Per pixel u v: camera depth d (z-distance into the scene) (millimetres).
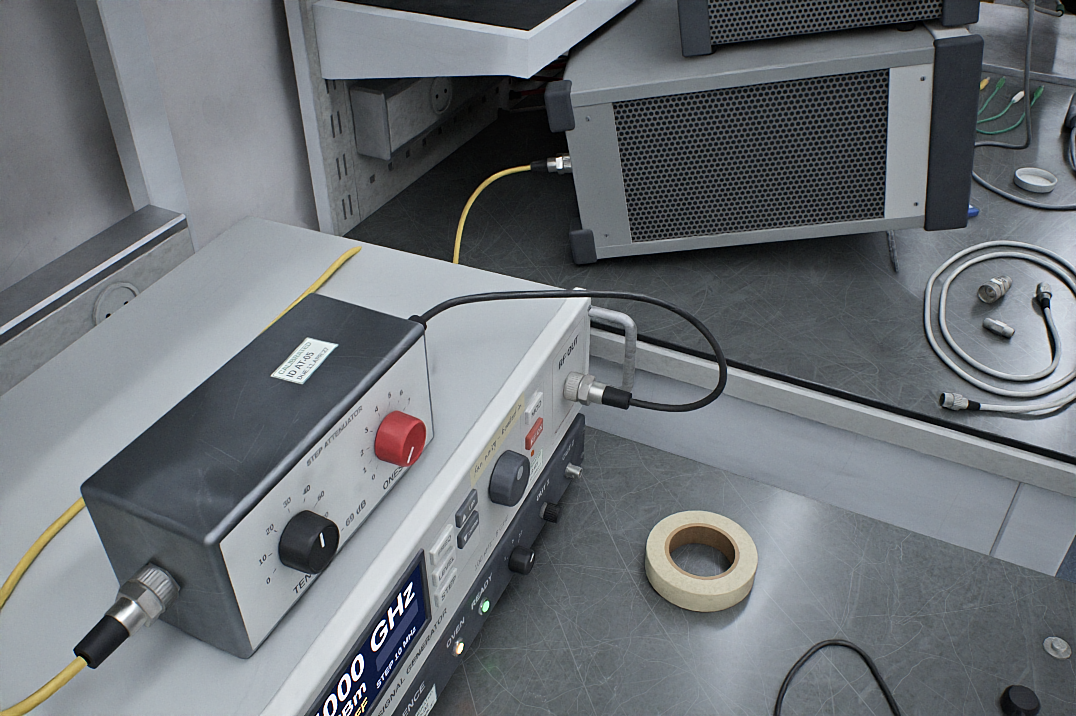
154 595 402
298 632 448
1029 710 587
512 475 570
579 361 691
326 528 427
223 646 428
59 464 539
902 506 931
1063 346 910
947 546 710
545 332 636
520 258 1039
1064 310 958
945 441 828
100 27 728
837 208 951
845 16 873
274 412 441
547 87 916
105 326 647
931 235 1078
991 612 661
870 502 946
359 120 1034
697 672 625
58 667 431
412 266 706
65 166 795
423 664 560
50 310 695
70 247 823
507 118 1338
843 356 898
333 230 1082
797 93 884
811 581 685
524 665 630
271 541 419
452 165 1220
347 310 507
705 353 904
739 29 893
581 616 662
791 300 973
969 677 620
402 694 527
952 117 874
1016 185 1177
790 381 877
